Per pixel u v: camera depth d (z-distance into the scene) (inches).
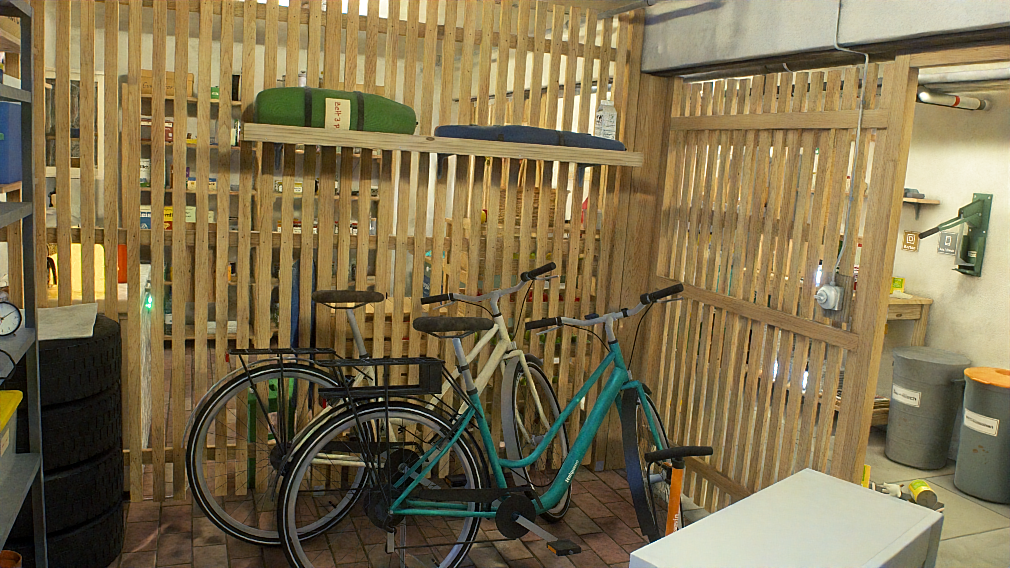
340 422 99.74
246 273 124.78
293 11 120.74
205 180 120.22
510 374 126.99
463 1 148.63
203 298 123.00
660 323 150.46
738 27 118.50
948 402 163.59
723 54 121.79
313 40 122.56
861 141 104.87
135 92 114.58
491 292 131.28
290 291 127.79
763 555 61.59
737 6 118.78
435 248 135.58
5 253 153.64
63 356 95.83
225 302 124.33
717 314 134.10
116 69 113.13
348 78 125.50
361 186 129.16
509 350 129.63
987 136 166.79
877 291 100.33
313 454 98.80
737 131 129.31
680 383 144.70
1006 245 162.94
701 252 138.46
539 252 142.87
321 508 130.79
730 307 129.19
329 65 124.08
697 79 168.27
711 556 60.97
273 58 120.85
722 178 133.00
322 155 126.04
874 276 100.80
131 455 122.85
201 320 123.44
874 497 74.36
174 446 125.07
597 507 138.63
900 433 168.66
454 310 138.75
